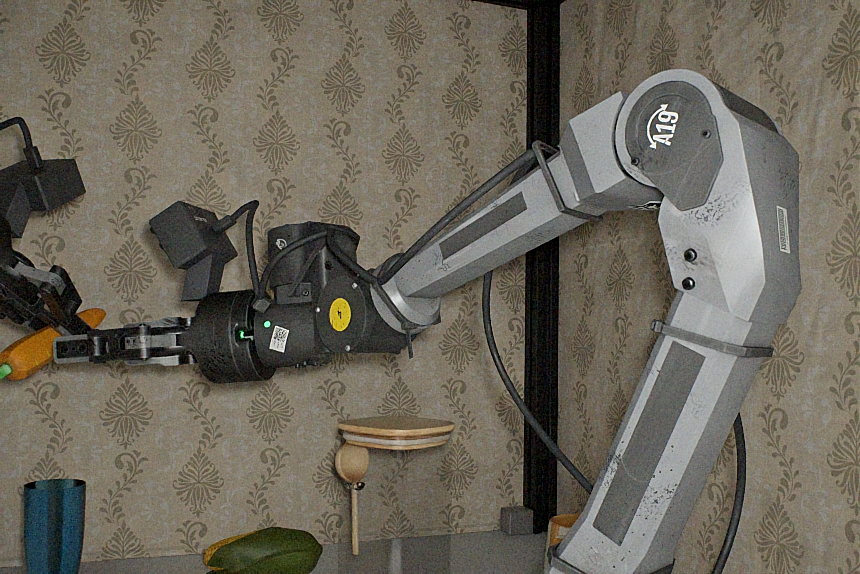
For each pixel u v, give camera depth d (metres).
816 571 0.745
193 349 0.610
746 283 0.367
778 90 0.811
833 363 0.736
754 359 0.392
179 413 1.063
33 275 0.624
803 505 0.764
